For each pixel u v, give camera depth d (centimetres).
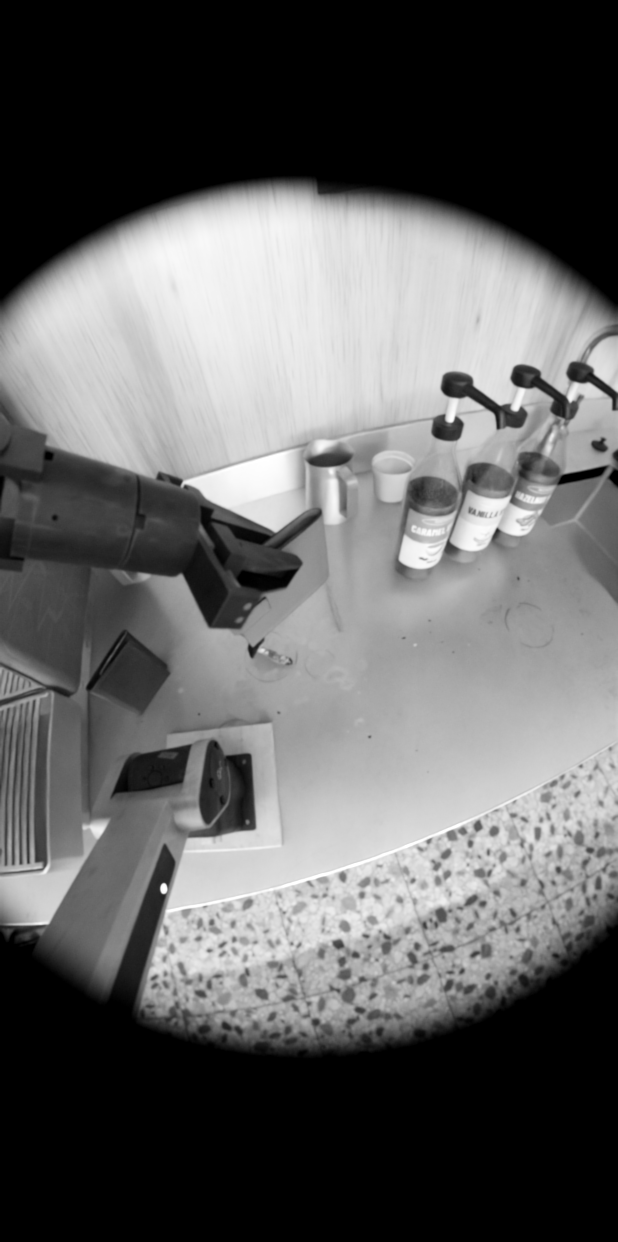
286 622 48.8
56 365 35.2
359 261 35.1
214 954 87.9
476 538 45.2
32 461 11.3
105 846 17.1
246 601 16.5
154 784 23.6
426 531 40.3
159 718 43.0
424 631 45.6
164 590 54.9
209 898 31.1
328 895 95.9
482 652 42.9
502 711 38.5
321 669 44.4
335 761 38.0
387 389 53.2
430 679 41.9
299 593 31.4
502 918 84.4
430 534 40.6
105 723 43.3
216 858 33.4
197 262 31.0
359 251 34.0
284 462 59.1
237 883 31.8
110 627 52.1
